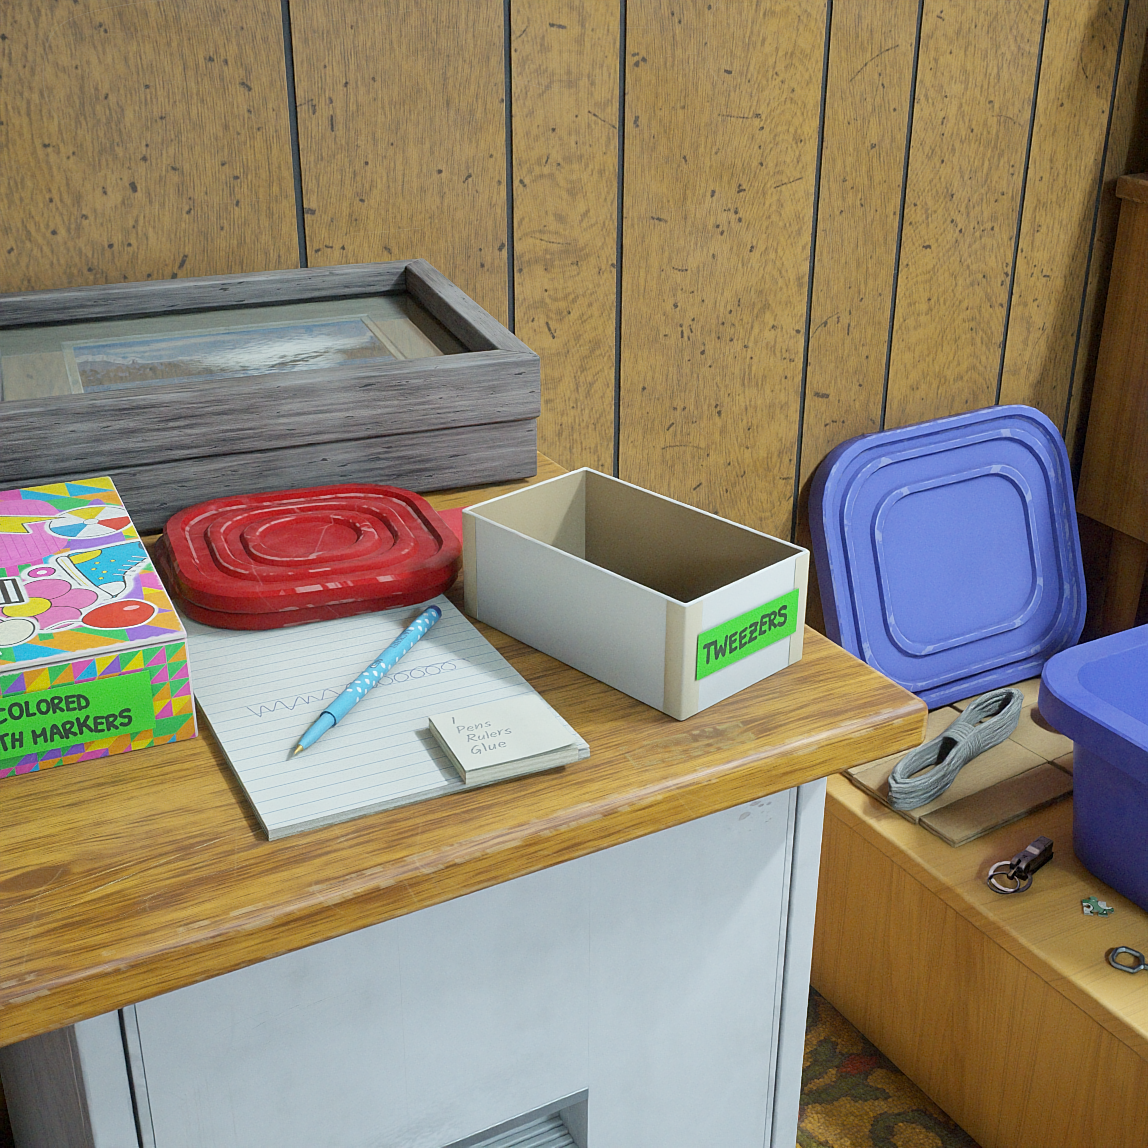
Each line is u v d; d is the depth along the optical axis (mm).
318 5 1085
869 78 1341
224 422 859
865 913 1396
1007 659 1553
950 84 1388
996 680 1548
